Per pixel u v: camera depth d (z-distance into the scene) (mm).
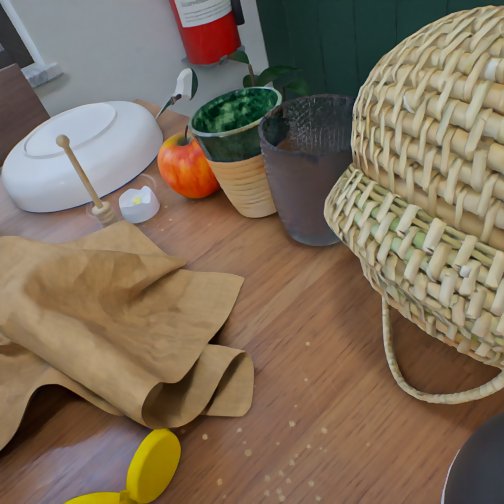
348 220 202
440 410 250
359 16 1056
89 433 294
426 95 163
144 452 231
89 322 311
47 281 301
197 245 409
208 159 375
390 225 183
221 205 446
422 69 171
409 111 168
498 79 147
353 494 230
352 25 1086
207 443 269
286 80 1390
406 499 223
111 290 343
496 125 144
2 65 1007
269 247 383
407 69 176
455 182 157
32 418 314
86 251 333
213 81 1314
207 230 422
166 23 1146
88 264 327
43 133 576
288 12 1212
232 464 257
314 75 1285
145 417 255
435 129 160
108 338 276
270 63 1397
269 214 410
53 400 321
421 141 164
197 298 357
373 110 194
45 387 332
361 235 192
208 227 425
